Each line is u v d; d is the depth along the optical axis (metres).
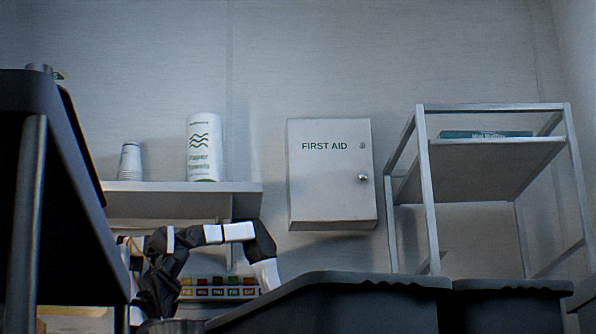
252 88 3.281
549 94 3.554
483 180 2.971
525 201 3.294
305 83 3.341
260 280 2.615
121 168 2.893
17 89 0.669
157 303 2.333
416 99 3.412
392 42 3.515
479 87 3.500
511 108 2.738
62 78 3.117
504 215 3.247
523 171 2.935
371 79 3.412
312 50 3.418
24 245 0.613
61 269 1.072
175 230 2.942
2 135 0.688
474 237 3.177
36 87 0.676
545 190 3.335
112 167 2.999
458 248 3.143
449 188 3.007
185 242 2.452
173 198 2.770
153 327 2.235
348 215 2.993
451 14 3.643
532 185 3.334
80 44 3.204
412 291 1.429
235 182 2.779
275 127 3.223
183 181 3.038
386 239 3.101
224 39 3.356
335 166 3.074
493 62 3.572
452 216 3.201
